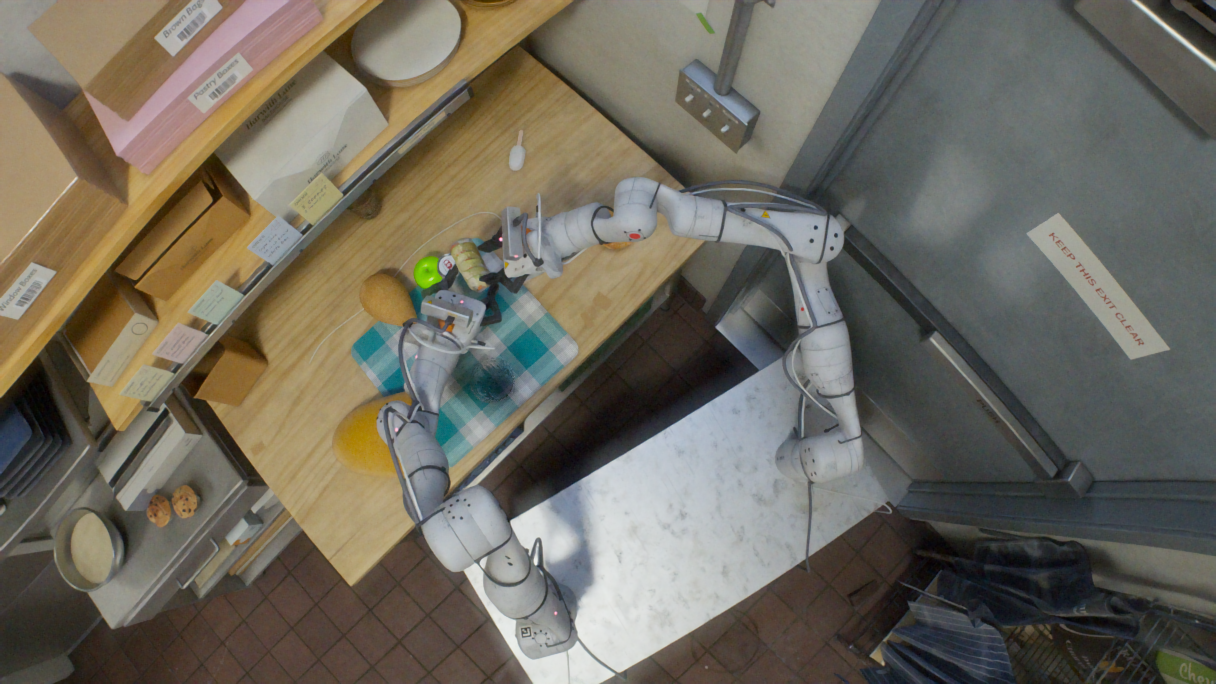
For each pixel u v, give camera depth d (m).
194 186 0.925
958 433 1.705
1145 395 0.927
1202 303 0.706
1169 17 0.479
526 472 2.336
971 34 0.747
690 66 1.159
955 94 0.862
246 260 1.064
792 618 2.228
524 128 1.600
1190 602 1.028
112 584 1.390
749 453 1.507
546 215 1.557
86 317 0.987
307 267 1.540
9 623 1.702
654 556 1.466
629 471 1.502
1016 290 1.075
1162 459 0.985
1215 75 0.475
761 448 1.508
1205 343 0.742
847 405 1.165
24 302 0.679
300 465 1.452
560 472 2.333
